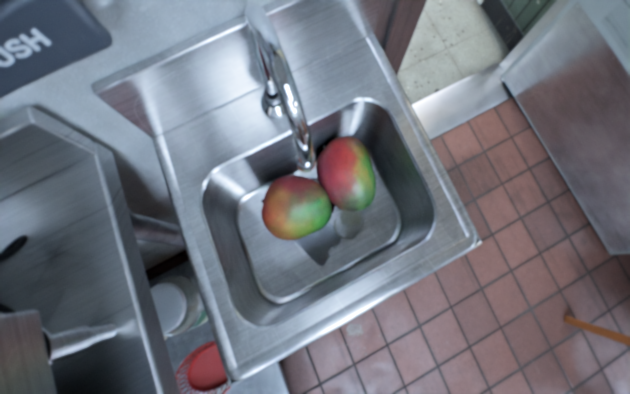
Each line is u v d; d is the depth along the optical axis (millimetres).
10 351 209
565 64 1097
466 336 1183
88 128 380
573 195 1300
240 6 333
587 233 1266
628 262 1240
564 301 1209
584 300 1210
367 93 450
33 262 353
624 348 1170
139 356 331
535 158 1335
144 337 336
